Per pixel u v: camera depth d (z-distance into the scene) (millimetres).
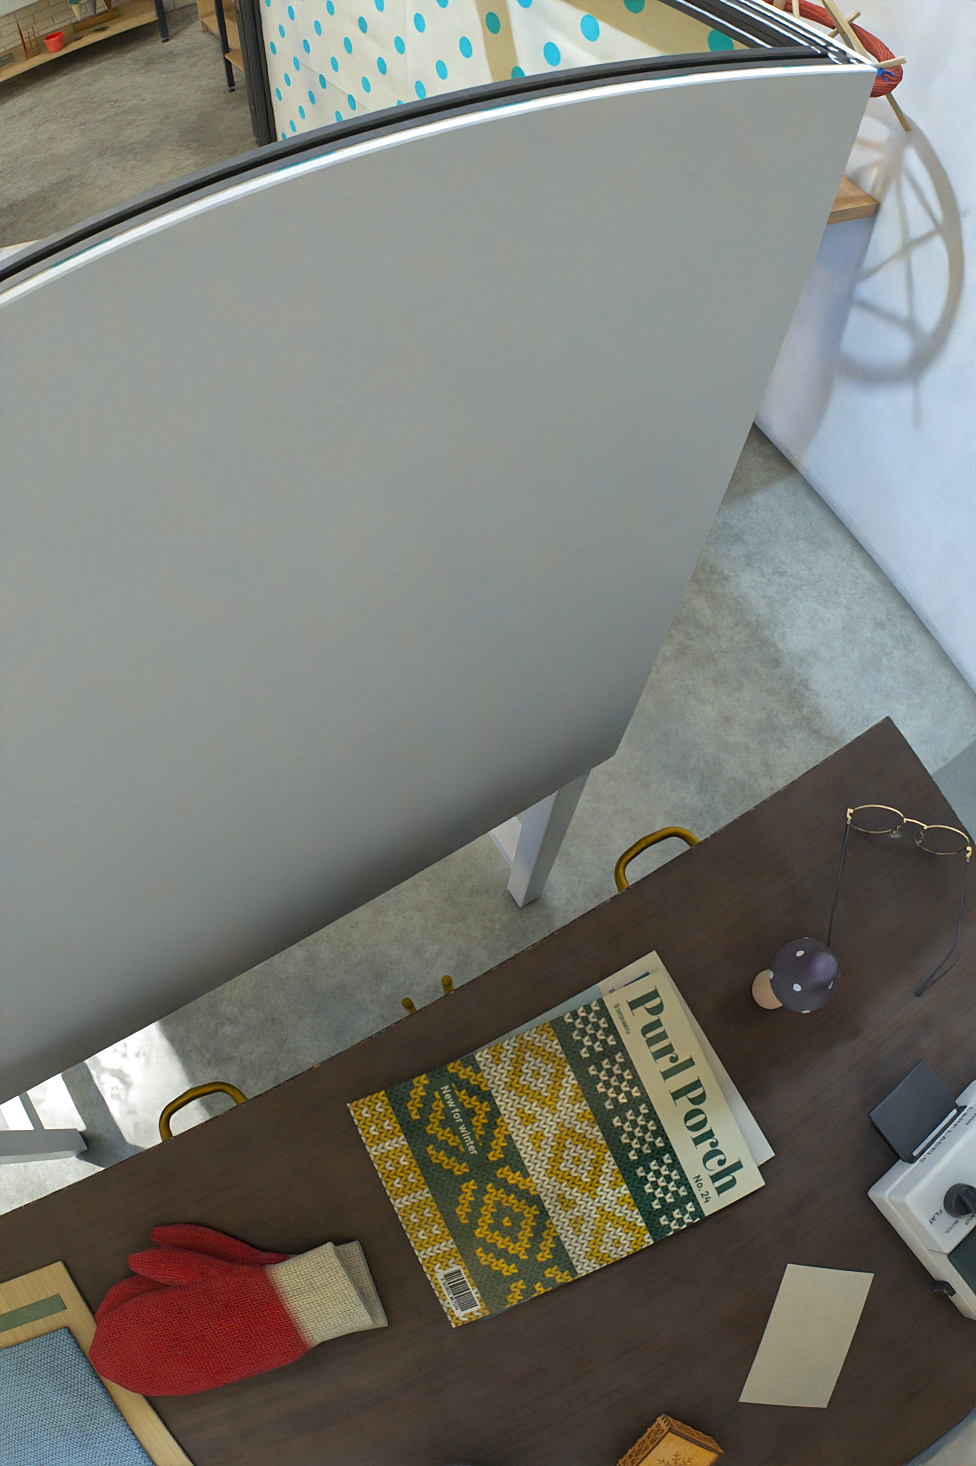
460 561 470
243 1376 554
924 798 797
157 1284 593
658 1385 590
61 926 561
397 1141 662
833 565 2123
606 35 400
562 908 1785
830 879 765
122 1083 1613
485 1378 593
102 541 304
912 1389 574
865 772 805
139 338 239
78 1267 610
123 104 3057
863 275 1641
